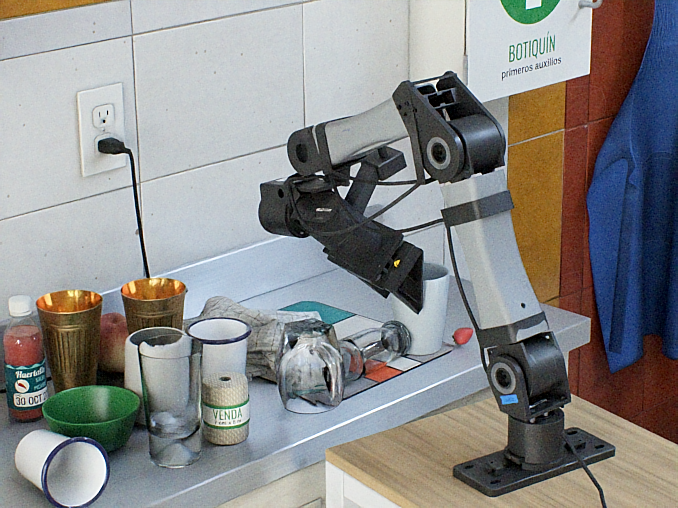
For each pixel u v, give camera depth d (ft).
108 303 7.638
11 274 7.294
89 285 7.608
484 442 6.743
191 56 7.730
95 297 7.100
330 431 6.857
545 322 6.454
